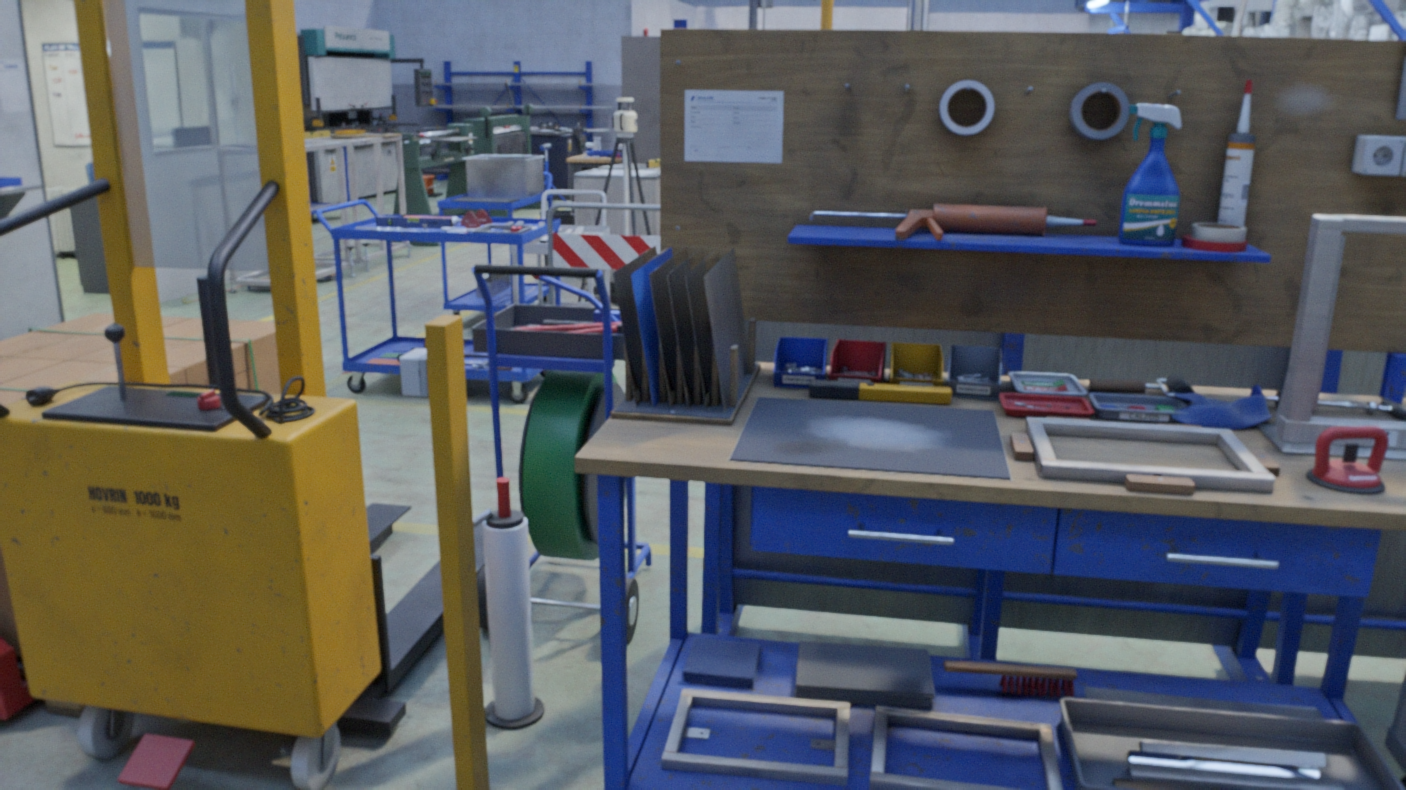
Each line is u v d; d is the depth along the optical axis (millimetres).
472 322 6968
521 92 16636
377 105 14161
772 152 2293
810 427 1979
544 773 2441
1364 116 2067
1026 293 2279
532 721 2623
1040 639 3053
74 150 9311
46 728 2561
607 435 1937
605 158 8747
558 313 3190
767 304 2386
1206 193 2160
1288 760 2112
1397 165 2034
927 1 20966
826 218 2311
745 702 2303
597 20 16133
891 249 2305
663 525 3823
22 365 2971
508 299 6942
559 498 2909
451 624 2046
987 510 1755
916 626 3125
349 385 5358
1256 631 2763
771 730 2235
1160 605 2801
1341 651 2322
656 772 2094
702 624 2760
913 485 1735
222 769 2428
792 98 2255
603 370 2844
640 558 3331
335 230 5094
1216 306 2217
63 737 2528
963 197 2249
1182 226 2186
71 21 8984
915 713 2254
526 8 16269
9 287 6158
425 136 10168
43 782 2360
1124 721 2251
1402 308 2151
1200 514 1664
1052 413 2046
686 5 19898
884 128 2239
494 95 16724
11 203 5982
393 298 5735
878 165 2262
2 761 2428
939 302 2317
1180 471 1707
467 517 2034
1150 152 2054
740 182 2323
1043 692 2362
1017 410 2051
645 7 16815
